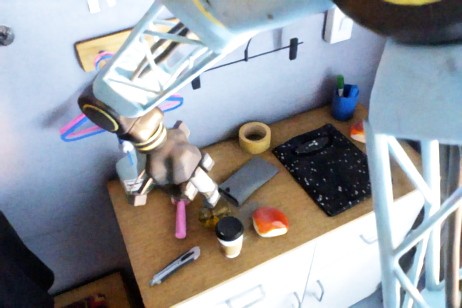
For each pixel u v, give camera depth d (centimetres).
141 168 60.2
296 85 118.7
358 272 129.7
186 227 96.9
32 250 113.4
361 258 120.8
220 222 85.2
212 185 66.3
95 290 132.9
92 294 131.8
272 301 109.2
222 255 91.0
